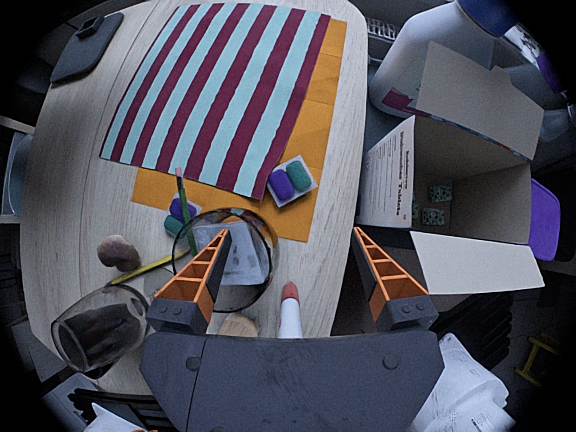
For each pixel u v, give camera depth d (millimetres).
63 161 242
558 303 957
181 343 67
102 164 241
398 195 160
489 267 119
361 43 239
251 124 237
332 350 66
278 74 236
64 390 721
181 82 239
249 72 238
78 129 242
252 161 237
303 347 68
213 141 238
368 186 234
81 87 243
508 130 126
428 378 53
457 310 222
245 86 238
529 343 963
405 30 151
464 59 107
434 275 115
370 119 287
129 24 242
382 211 189
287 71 235
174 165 238
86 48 230
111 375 241
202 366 60
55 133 243
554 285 950
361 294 984
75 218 242
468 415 102
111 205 241
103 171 241
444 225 285
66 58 231
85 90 242
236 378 58
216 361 63
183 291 107
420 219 285
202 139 238
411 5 291
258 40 238
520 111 114
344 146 239
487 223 206
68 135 242
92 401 196
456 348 185
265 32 238
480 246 132
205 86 238
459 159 202
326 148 238
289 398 52
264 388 55
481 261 123
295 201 238
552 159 358
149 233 240
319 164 238
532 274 114
